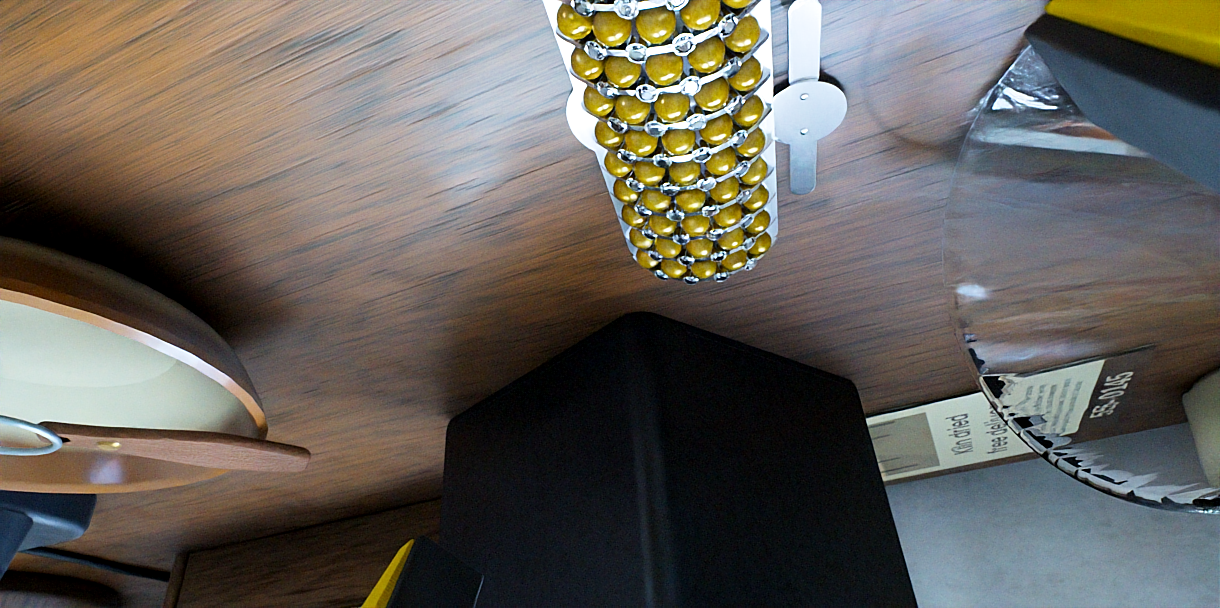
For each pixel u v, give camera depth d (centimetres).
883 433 31.0
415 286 19.4
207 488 31.4
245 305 19.6
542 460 21.9
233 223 16.7
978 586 36.6
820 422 23.9
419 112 14.2
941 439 32.3
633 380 20.1
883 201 17.6
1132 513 35.4
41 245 15.3
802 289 20.8
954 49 13.8
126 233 16.7
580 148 15.4
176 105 13.7
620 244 18.4
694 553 17.8
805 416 23.5
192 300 19.2
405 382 24.1
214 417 21.6
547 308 20.8
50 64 12.7
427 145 15.0
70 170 14.9
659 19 11.2
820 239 18.8
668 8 11.3
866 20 13.1
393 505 35.3
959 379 27.1
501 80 13.7
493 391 25.2
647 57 12.0
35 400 21.5
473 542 23.1
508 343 22.4
